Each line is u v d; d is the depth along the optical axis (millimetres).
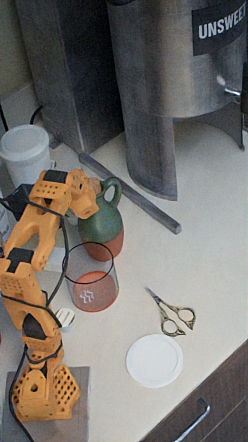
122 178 1279
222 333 1062
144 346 1041
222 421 1296
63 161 1312
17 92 1297
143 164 1208
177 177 1280
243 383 1265
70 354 1039
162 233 1192
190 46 980
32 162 1084
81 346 1048
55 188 872
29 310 859
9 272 808
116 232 1100
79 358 1034
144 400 990
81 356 1036
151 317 1081
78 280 1124
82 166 1302
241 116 1265
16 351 1042
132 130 1163
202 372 1019
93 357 1035
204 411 1087
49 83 1226
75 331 1065
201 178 1278
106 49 1189
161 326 1065
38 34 1140
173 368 1017
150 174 1216
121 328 1068
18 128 1104
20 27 1241
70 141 1314
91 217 1072
